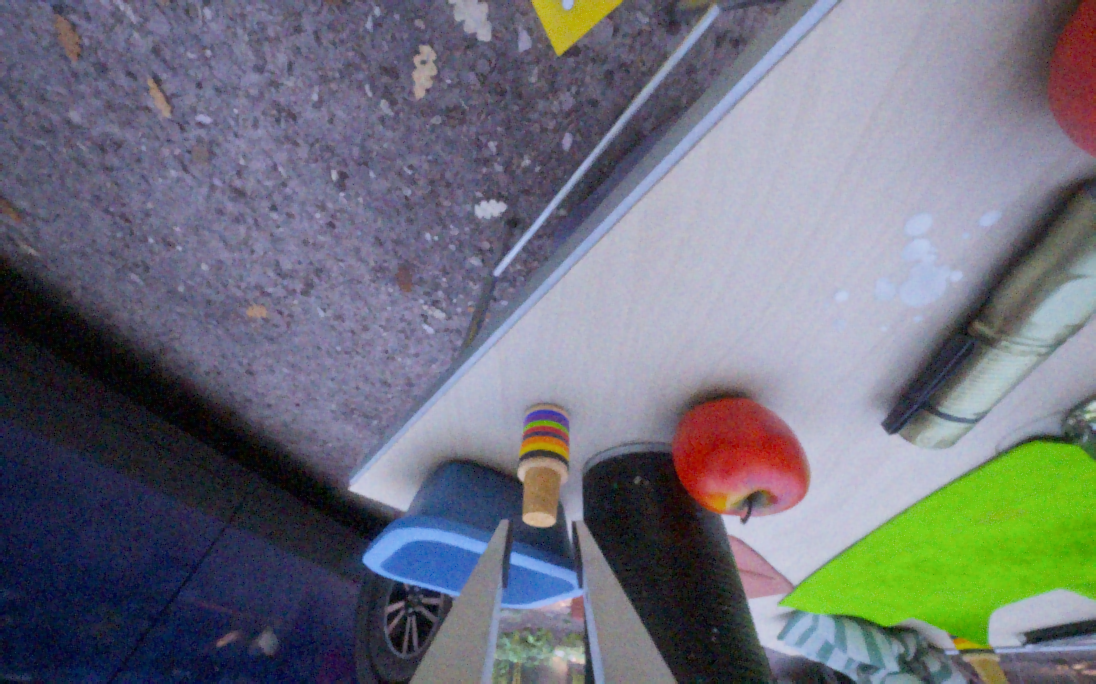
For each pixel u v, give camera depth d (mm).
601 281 169
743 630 180
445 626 106
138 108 765
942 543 310
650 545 204
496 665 6629
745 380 204
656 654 96
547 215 579
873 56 108
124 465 1089
